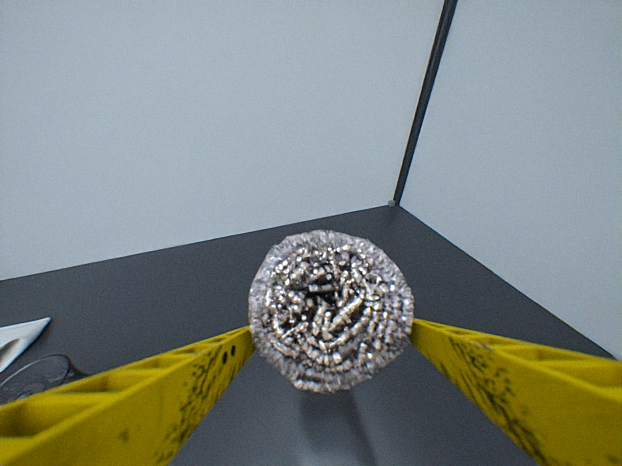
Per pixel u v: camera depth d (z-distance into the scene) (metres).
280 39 0.410
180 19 0.359
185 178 0.510
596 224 0.323
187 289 0.479
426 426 0.276
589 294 0.345
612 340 0.333
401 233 0.617
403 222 0.663
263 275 0.100
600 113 0.299
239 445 0.269
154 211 0.536
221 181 0.539
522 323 0.383
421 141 0.602
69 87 0.369
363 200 0.716
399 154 0.647
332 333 0.080
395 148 0.630
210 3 0.358
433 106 0.544
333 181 0.636
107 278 0.519
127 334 0.398
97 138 0.420
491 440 0.264
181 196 0.533
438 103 0.529
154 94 0.405
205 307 0.438
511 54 0.377
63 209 0.476
